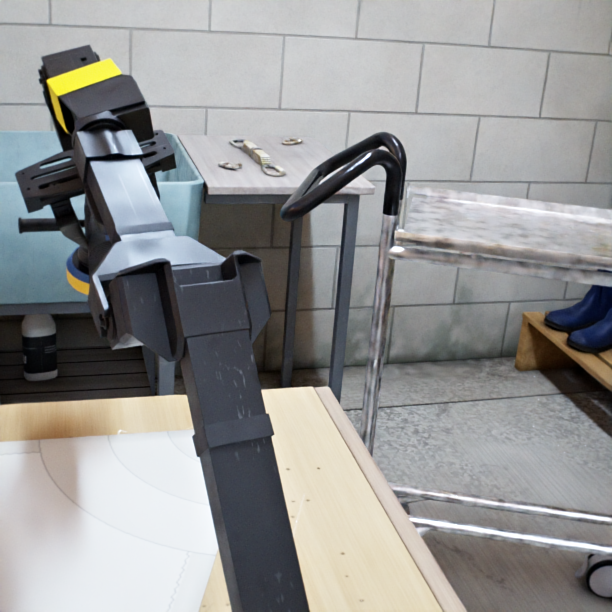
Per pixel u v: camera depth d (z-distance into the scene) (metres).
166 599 0.811
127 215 0.642
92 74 0.739
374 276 3.021
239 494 0.512
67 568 0.839
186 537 0.900
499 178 3.012
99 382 2.498
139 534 0.898
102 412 1.123
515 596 2.044
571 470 2.587
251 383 0.534
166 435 1.083
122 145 0.696
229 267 0.558
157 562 0.859
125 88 0.727
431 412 2.859
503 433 2.765
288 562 0.514
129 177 0.674
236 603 0.503
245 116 2.690
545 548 2.225
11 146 2.448
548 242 1.601
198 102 2.634
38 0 2.402
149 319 0.538
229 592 0.511
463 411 2.881
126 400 1.157
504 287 3.184
